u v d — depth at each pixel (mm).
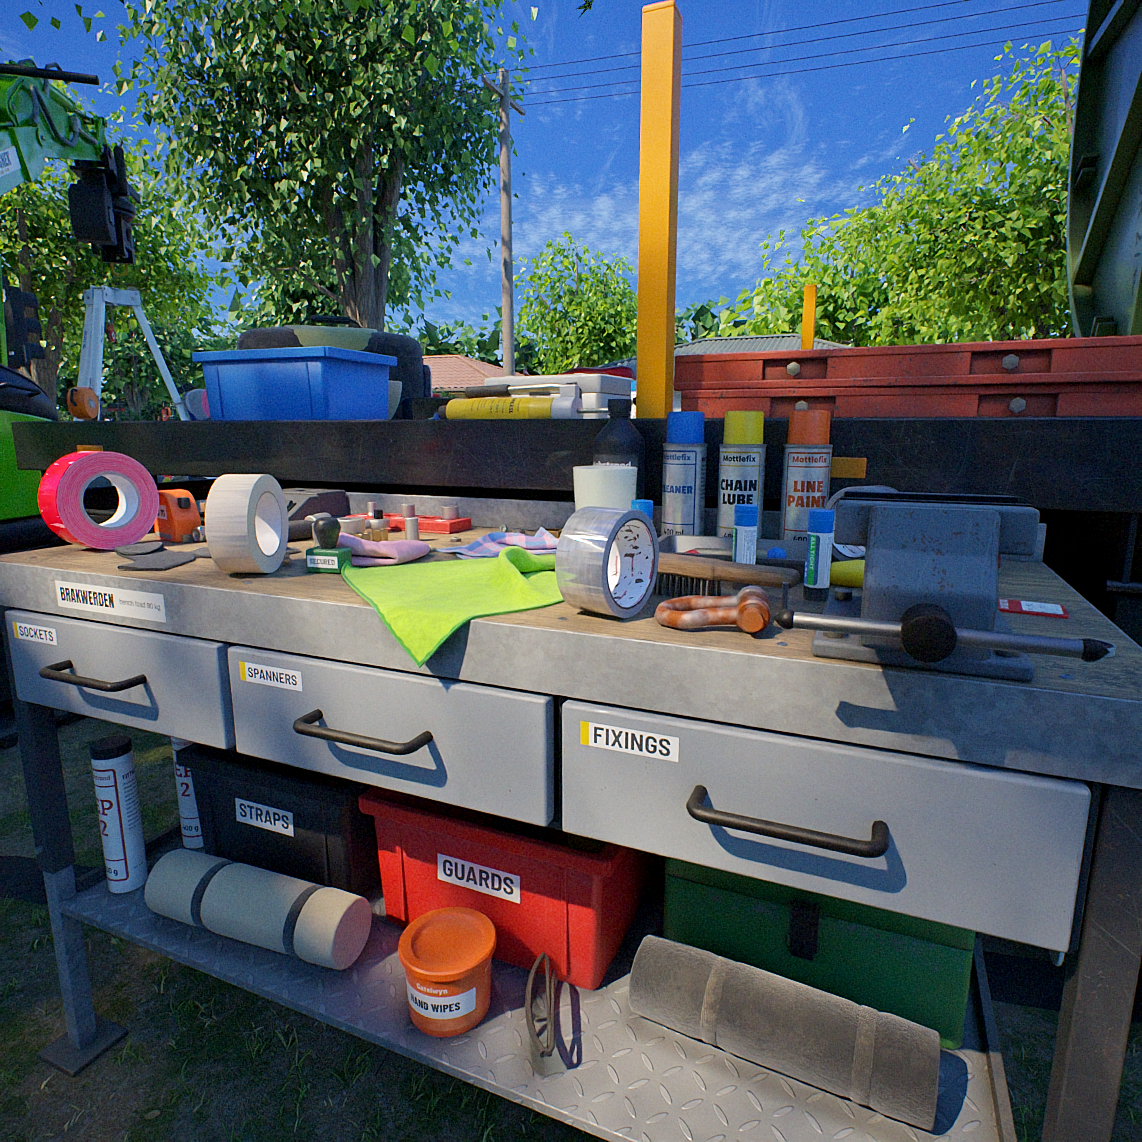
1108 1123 535
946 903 537
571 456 1210
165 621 842
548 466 1230
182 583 825
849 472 1037
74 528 999
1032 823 504
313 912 930
